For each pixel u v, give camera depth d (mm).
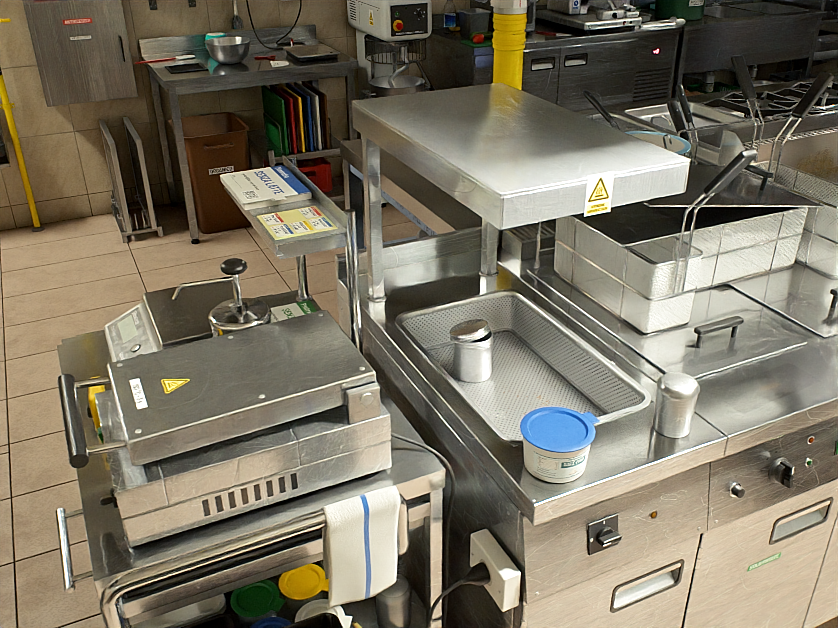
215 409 1227
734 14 5804
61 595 2285
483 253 1993
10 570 2369
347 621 1539
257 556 1309
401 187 2561
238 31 4668
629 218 1831
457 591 1695
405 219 4698
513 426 1622
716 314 1810
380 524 1254
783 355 1669
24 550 2438
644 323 1719
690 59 5333
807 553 1777
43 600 2270
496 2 1922
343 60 4347
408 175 2660
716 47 5383
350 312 1594
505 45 1958
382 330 1775
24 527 2523
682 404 1395
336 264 1980
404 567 1674
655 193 1341
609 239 1734
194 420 1204
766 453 1552
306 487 1317
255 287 3953
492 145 1417
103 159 4673
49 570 2367
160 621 1601
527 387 1743
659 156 1355
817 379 1590
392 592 1554
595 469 1359
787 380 1588
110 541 1251
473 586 1604
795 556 1759
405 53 4709
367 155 1728
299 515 1297
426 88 4825
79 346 1763
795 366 1632
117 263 4207
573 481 1333
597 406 1678
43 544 2459
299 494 1317
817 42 5937
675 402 1395
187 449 1213
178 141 4137
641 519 1456
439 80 5078
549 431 1334
